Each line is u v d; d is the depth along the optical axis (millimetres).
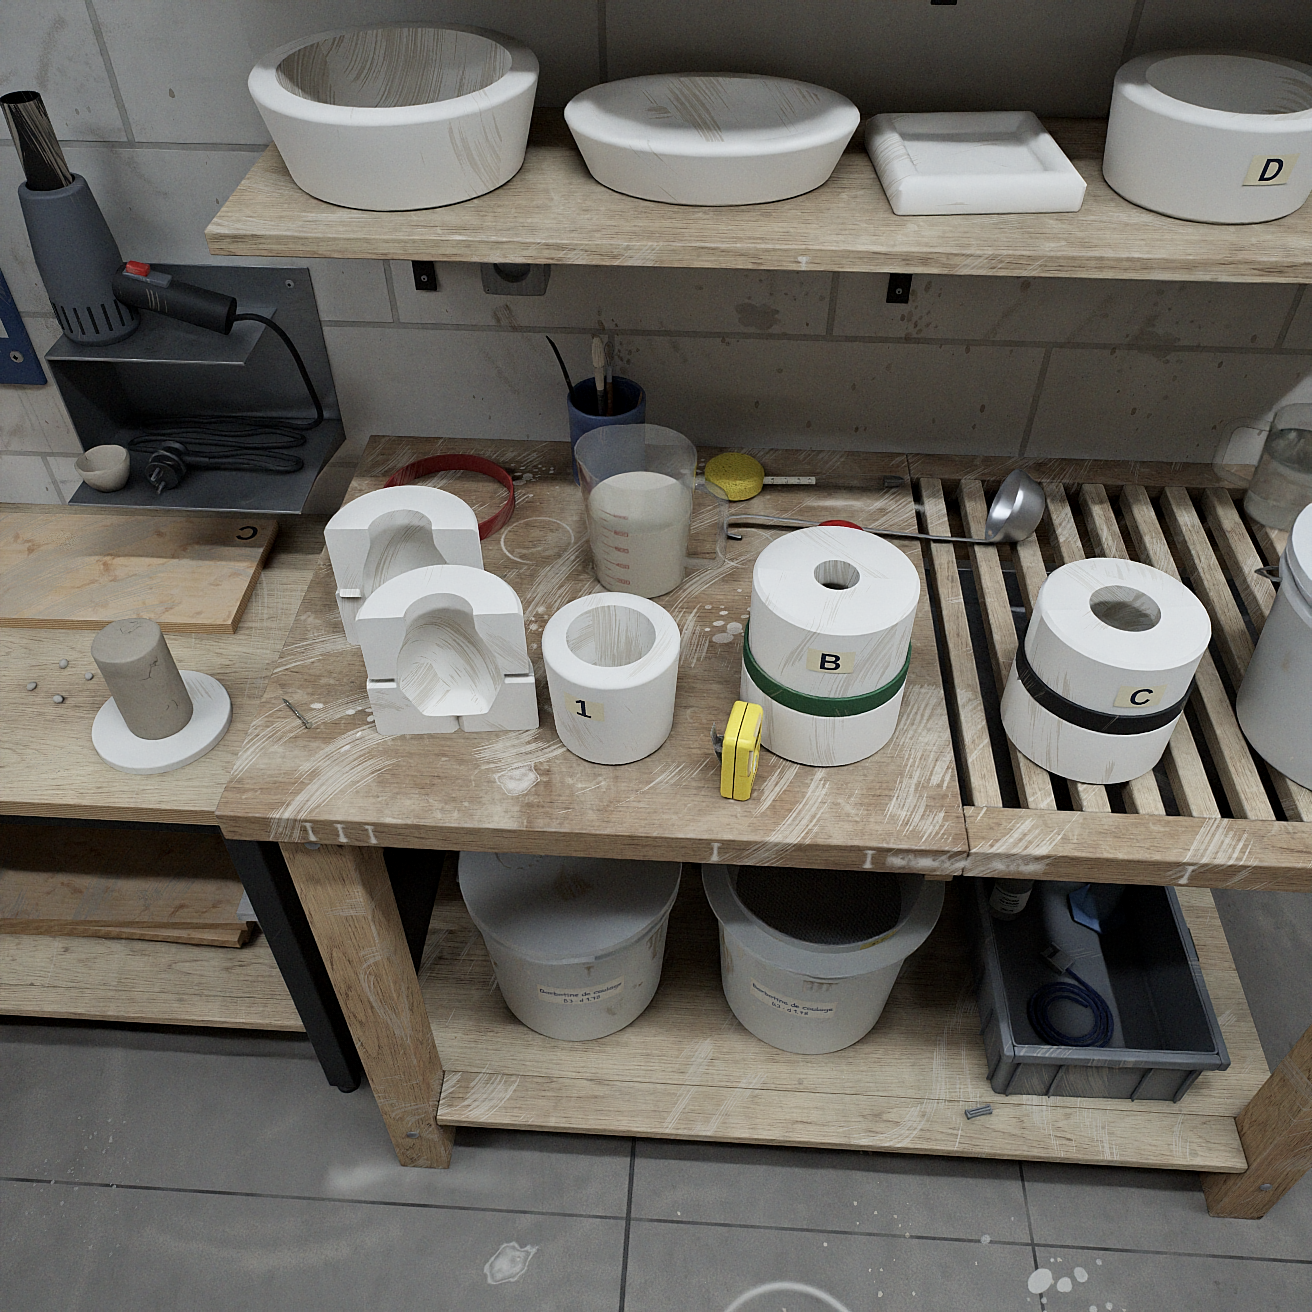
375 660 1036
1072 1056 1456
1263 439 1394
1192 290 1269
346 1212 1613
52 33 1156
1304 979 1864
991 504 1422
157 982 1643
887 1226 1598
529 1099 1562
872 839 1018
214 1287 1545
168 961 1666
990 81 1133
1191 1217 1606
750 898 1525
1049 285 1275
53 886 1693
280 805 1046
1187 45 1101
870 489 1380
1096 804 1046
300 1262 1567
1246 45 1097
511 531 1325
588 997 1517
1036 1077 1524
